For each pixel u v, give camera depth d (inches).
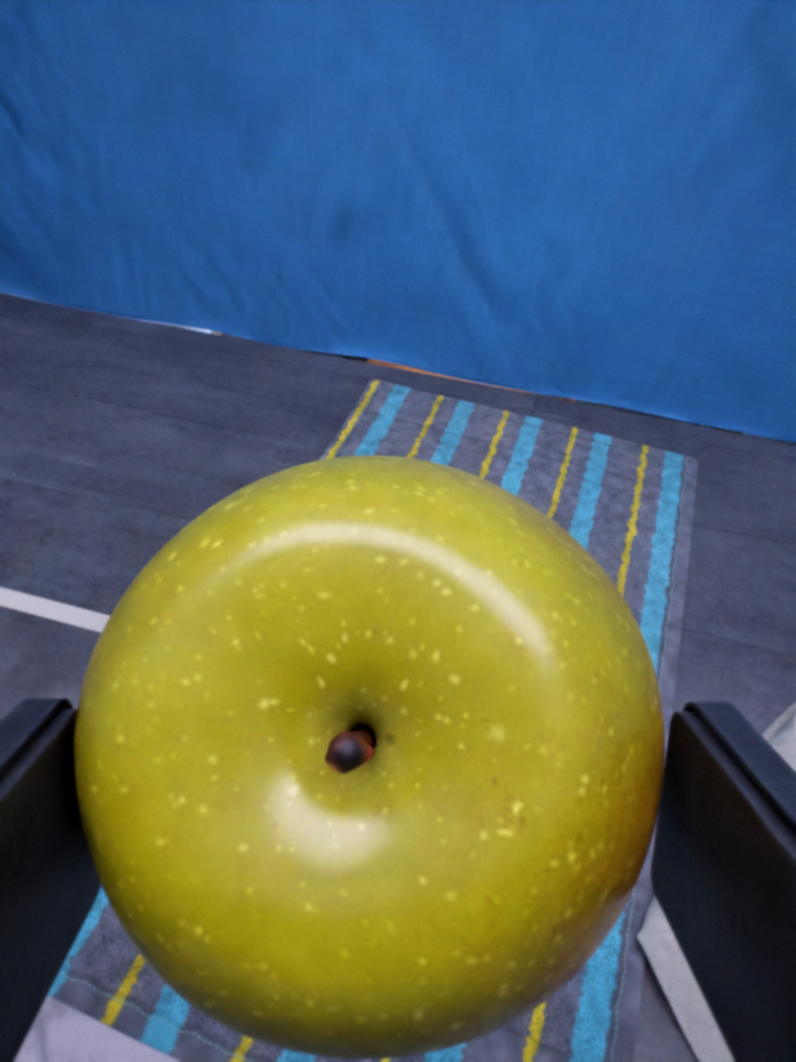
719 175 19.65
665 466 23.27
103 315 27.82
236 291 25.93
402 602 3.15
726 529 21.69
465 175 21.20
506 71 19.02
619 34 17.88
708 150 19.29
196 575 3.27
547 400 25.63
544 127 19.75
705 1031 12.78
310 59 19.96
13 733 3.39
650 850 14.88
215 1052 12.15
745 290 21.59
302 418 24.17
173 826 3.03
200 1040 12.25
